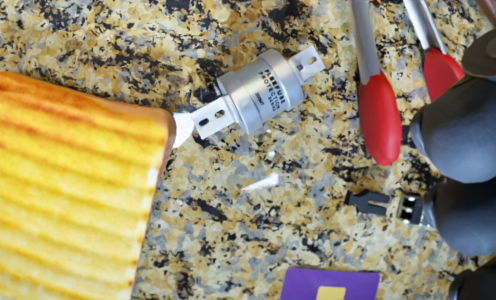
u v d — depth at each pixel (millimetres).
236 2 177
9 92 137
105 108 140
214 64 168
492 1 171
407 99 170
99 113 138
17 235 120
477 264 147
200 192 152
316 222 151
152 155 134
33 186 127
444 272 145
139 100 161
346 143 162
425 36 170
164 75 165
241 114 135
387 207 154
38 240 121
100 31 168
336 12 180
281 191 154
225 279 141
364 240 149
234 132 160
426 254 148
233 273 142
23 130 133
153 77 164
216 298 138
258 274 142
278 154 159
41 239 121
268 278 142
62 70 162
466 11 187
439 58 157
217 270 142
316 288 141
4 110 134
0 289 113
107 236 124
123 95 161
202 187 152
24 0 169
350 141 162
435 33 158
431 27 166
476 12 187
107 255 122
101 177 131
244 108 136
